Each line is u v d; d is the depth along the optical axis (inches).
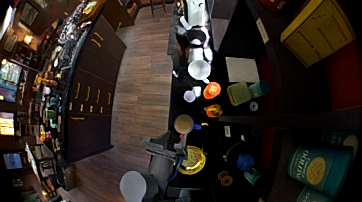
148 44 62.73
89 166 51.98
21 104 44.89
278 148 4.44
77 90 30.46
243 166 13.05
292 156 3.75
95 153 38.10
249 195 11.19
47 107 25.95
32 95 67.09
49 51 67.48
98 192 47.59
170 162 8.92
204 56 21.82
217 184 16.67
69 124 26.24
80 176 50.77
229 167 15.75
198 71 20.77
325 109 3.76
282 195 3.28
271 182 3.94
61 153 20.89
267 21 5.78
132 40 64.97
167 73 57.80
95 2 29.17
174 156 8.39
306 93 4.45
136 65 60.71
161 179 7.66
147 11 69.97
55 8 37.69
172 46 26.08
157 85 57.06
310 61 3.95
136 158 51.04
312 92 4.35
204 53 21.95
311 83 4.47
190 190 16.72
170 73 57.61
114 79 54.64
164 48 60.92
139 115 55.10
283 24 5.64
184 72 21.57
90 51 34.42
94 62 38.05
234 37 15.86
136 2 63.75
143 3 68.02
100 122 44.14
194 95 18.72
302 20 2.56
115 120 55.96
